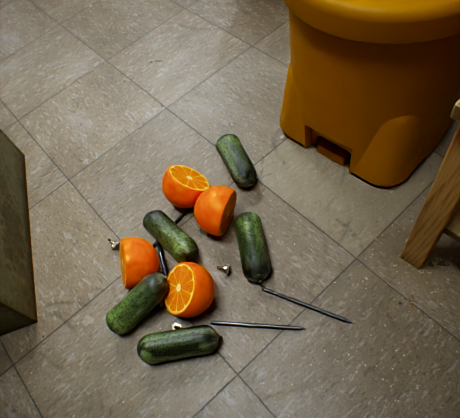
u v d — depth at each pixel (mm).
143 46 1230
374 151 786
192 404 699
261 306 768
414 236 689
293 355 715
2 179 899
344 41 617
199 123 1031
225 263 825
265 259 769
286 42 1138
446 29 555
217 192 796
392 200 838
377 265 773
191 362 735
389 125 728
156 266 789
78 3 1418
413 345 692
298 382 691
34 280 873
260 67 1102
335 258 794
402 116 714
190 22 1255
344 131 777
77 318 813
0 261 769
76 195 974
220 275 813
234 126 1008
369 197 850
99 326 797
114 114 1097
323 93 734
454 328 695
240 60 1129
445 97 710
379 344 701
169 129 1036
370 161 810
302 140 918
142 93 1122
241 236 798
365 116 724
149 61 1188
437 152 880
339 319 729
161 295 742
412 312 720
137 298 737
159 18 1292
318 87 733
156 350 704
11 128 1135
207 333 706
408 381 665
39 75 1240
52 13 1412
